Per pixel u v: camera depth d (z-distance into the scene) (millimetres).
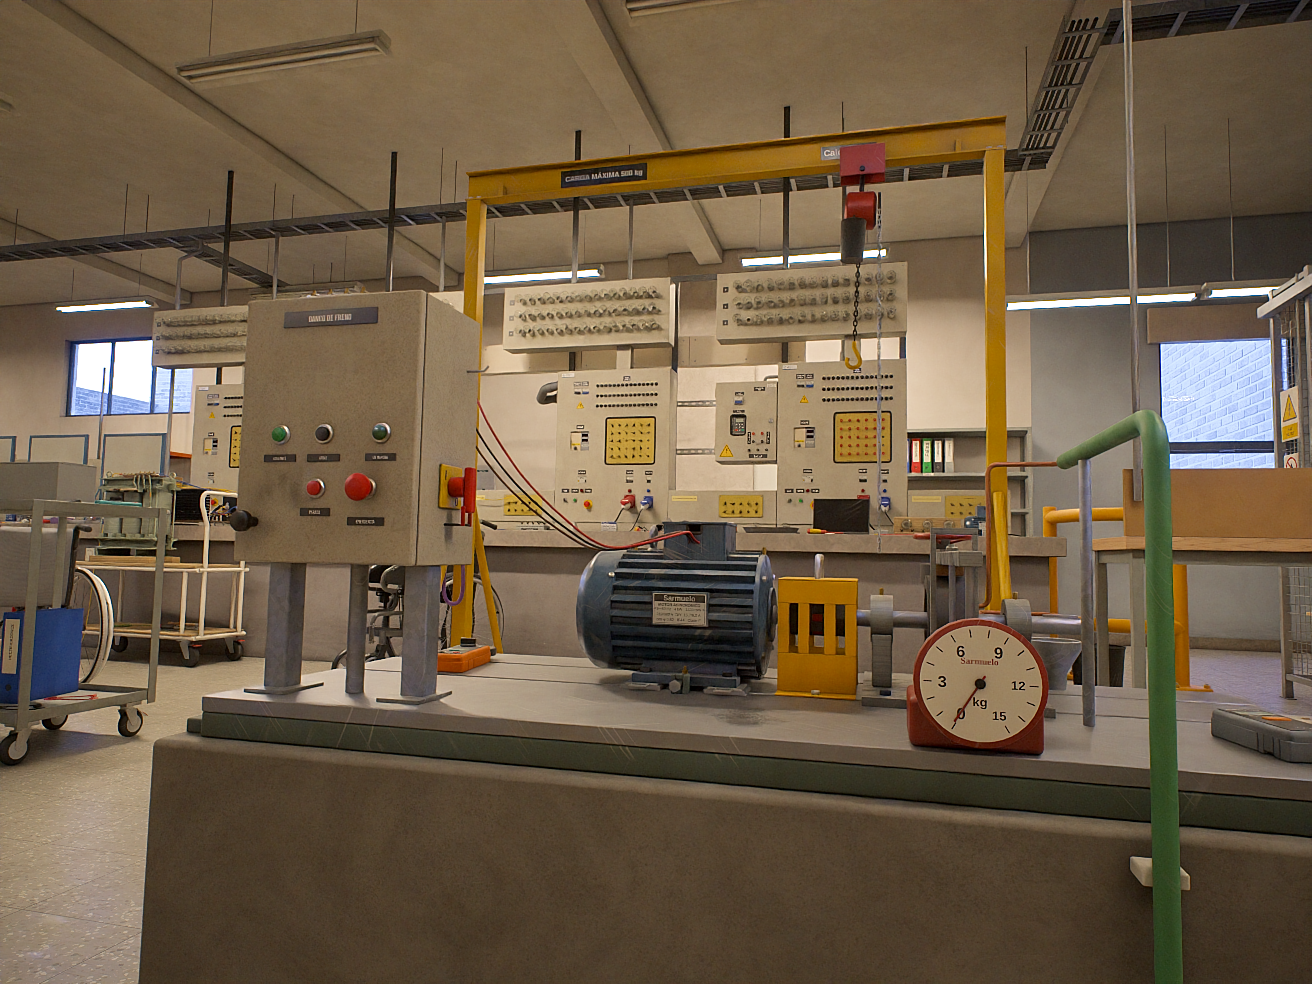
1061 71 4473
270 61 4403
